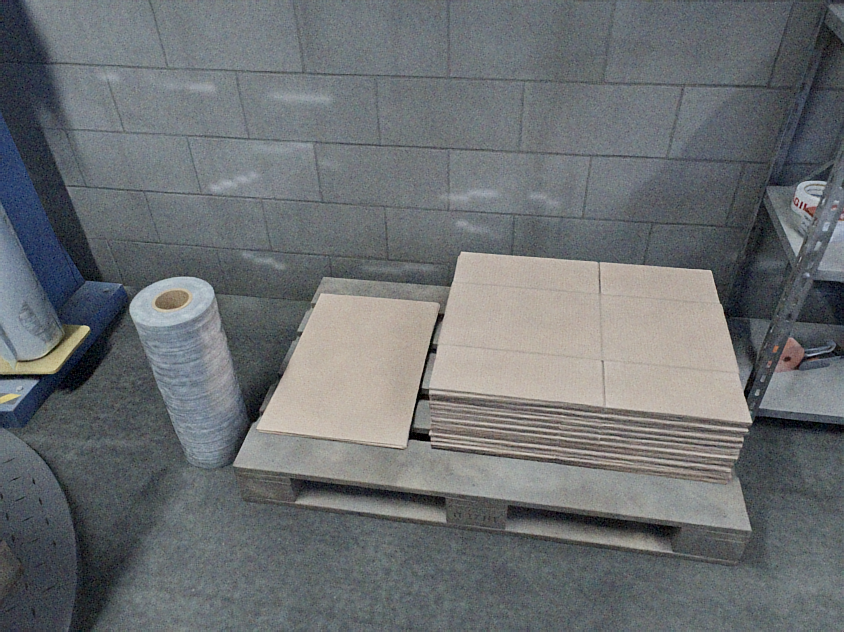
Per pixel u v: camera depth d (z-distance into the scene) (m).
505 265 1.911
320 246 2.237
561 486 1.583
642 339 1.651
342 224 2.167
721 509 1.525
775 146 1.755
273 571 1.595
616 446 1.553
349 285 2.220
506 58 1.757
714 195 1.897
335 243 2.219
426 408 1.786
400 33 1.762
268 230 2.231
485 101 1.837
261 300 2.409
